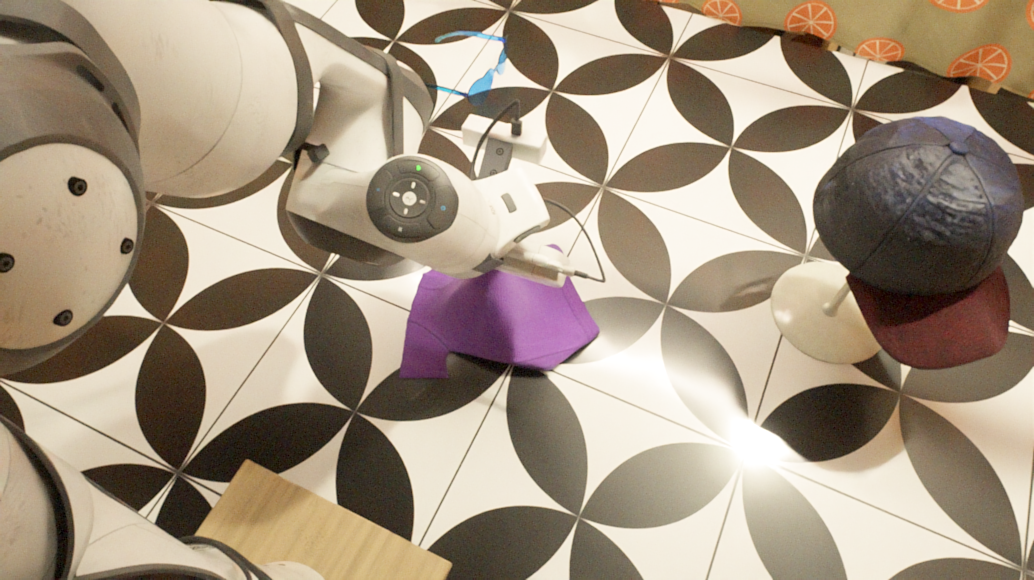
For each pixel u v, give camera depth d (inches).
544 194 40.91
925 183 25.09
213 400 34.75
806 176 41.12
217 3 15.99
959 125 26.65
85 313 9.20
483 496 31.99
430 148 42.96
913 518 31.08
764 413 33.71
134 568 16.01
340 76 19.86
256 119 14.71
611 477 32.29
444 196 20.84
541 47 47.39
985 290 28.04
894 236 25.89
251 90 14.34
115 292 9.82
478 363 35.42
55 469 12.77
